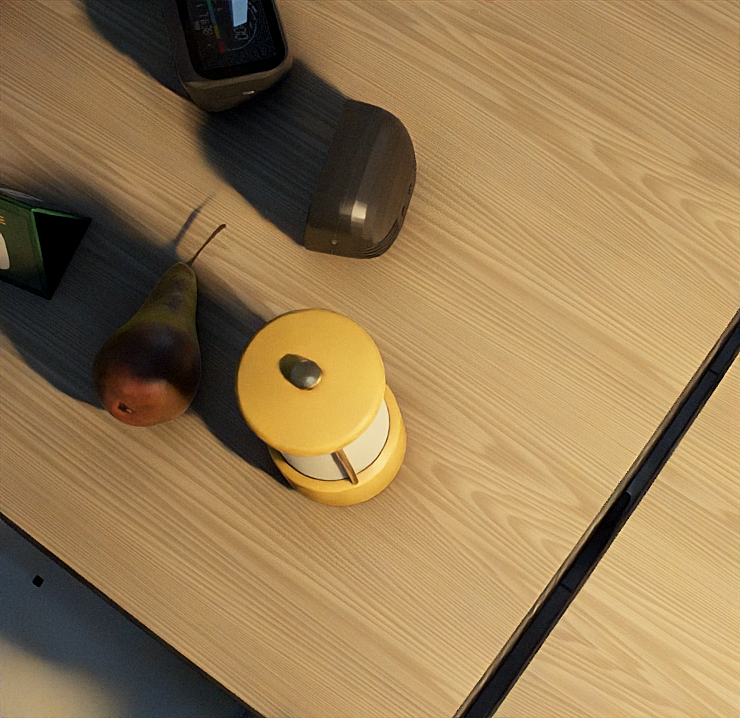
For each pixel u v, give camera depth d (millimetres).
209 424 1000
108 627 1267
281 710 938
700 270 993
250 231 1039
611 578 939
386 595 952
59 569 1289
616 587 937
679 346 979
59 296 1041
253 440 993
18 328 1037
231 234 1040
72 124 1081
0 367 1030
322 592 958
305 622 953
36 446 1010
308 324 860
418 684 933
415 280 1014
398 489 972
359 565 960
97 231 1052
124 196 1058
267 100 1068
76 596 1280
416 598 949
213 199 1049
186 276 1009
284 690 941
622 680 919
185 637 959
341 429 840
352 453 890
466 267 1012
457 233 1020
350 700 935
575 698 919
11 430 1015
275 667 946
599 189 1018
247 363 858
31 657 1268
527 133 1037
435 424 982
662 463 958
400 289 1013
